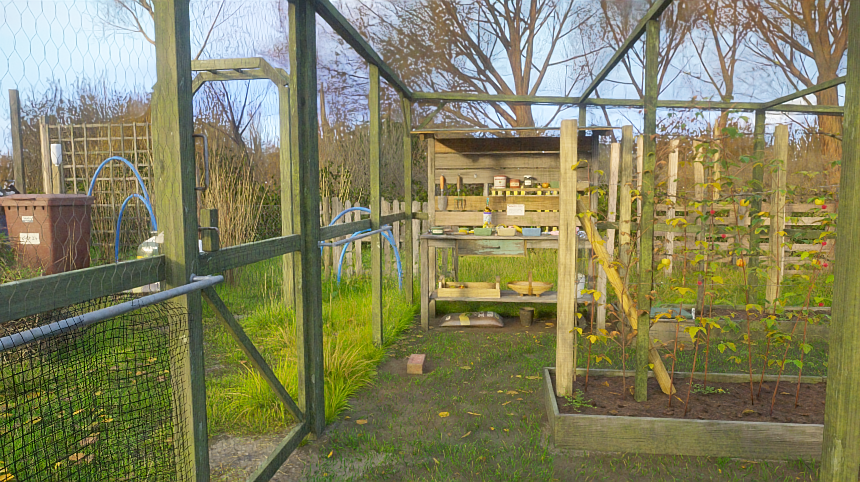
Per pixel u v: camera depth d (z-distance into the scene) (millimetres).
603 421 2353
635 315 2696
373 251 3747
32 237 5355
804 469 2181
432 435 2485
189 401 1478
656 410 2523
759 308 2432
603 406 2546
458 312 5095
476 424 2654
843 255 1035
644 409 2531
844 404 1042
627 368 3471
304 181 2380
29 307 1031
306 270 2417
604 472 2185
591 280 4749
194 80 5124
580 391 2752
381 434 2516
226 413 2754
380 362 3645
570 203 2600
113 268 1259
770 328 2502
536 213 4760
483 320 4570
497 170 4771
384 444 2381
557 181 4586
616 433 2350
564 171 2590
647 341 2595
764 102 4505
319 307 2516
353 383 3166
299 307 2380
